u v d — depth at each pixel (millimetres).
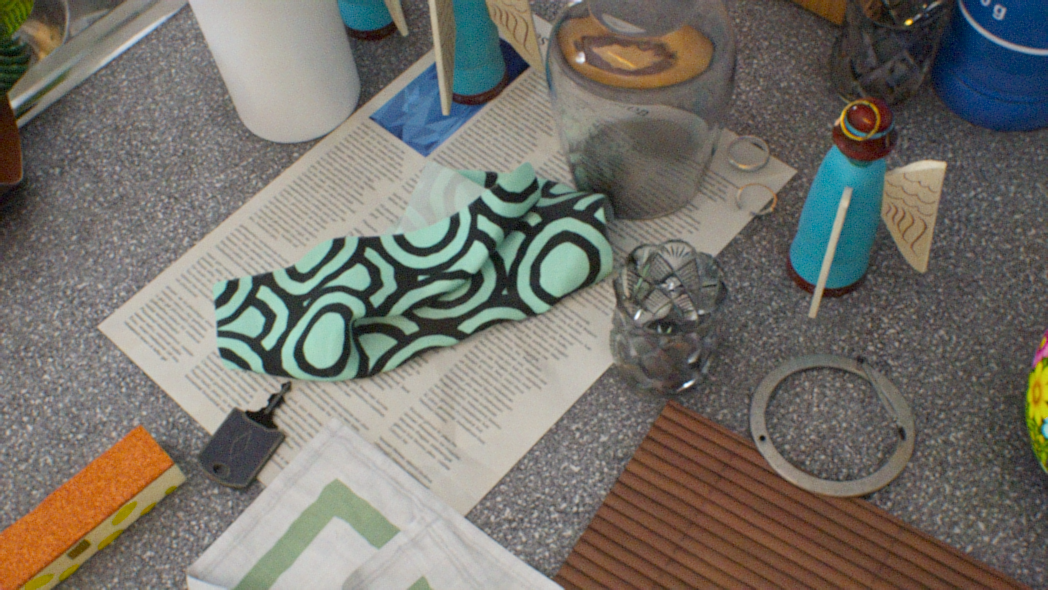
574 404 526
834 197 488
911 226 501
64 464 532
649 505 494
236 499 516
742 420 515
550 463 512
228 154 623
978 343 525
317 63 582
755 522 486
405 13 668
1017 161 576
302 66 577
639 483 500
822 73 617
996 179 571
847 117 460
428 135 617
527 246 564
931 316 534
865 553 475
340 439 525
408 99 631
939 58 592
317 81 591
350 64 614
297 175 610
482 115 621
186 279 581
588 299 554
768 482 495
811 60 622
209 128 634
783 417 514
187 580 488
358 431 528
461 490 508
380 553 493
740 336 537
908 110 599
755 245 563
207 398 543
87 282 586
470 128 617
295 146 622
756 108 608
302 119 607
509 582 483
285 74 577
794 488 492
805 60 623
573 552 486
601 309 551
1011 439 499
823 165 489
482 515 502
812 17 639
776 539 481
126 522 510
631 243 569
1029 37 530
